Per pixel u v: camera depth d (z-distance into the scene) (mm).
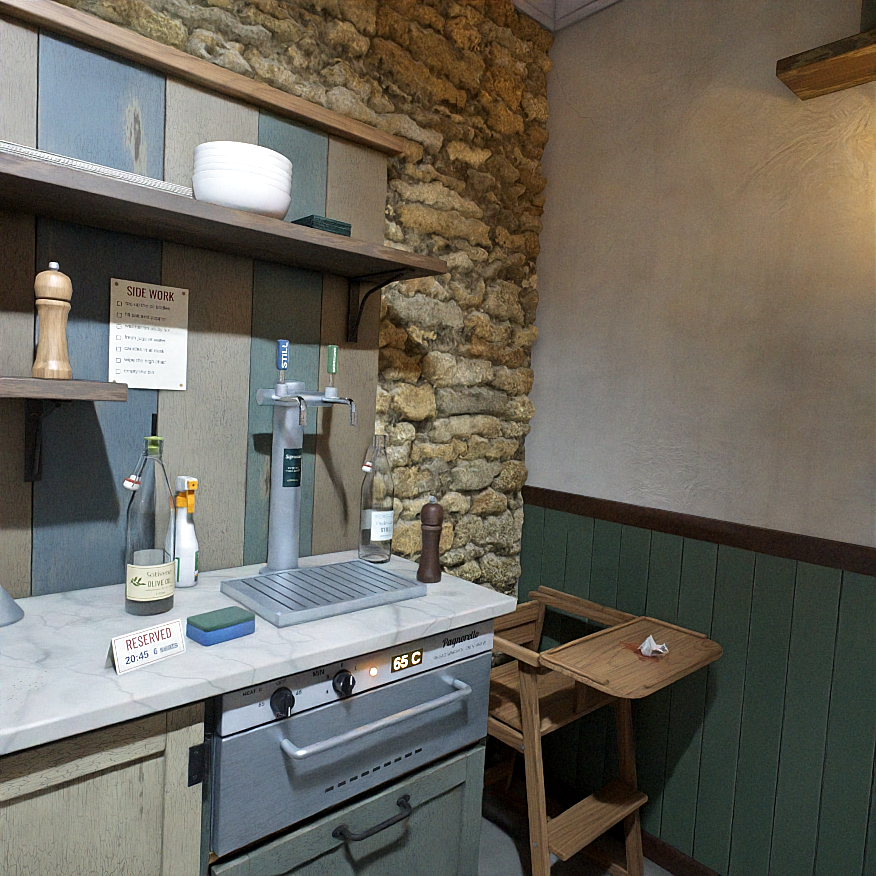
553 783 2131
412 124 1765
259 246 1305
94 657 958
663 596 1843
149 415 1315
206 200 1221
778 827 1615
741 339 1688
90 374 1236
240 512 1464
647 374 1889
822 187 1544
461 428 1997
